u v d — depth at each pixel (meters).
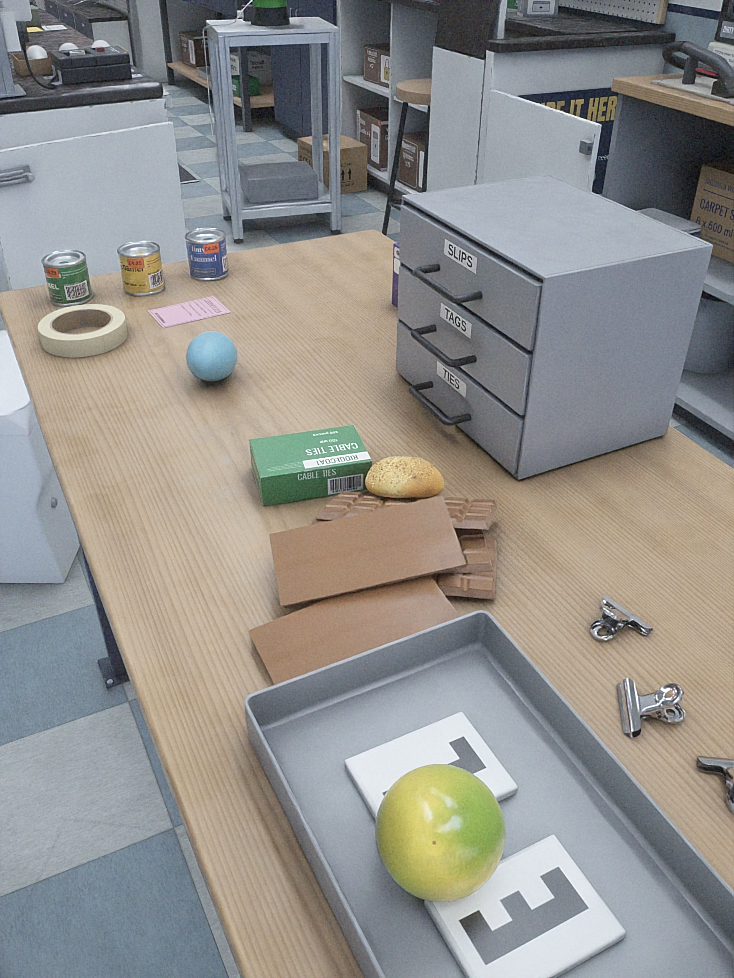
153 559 0.757
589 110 2.788
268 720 0.604
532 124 2.419
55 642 1.731
